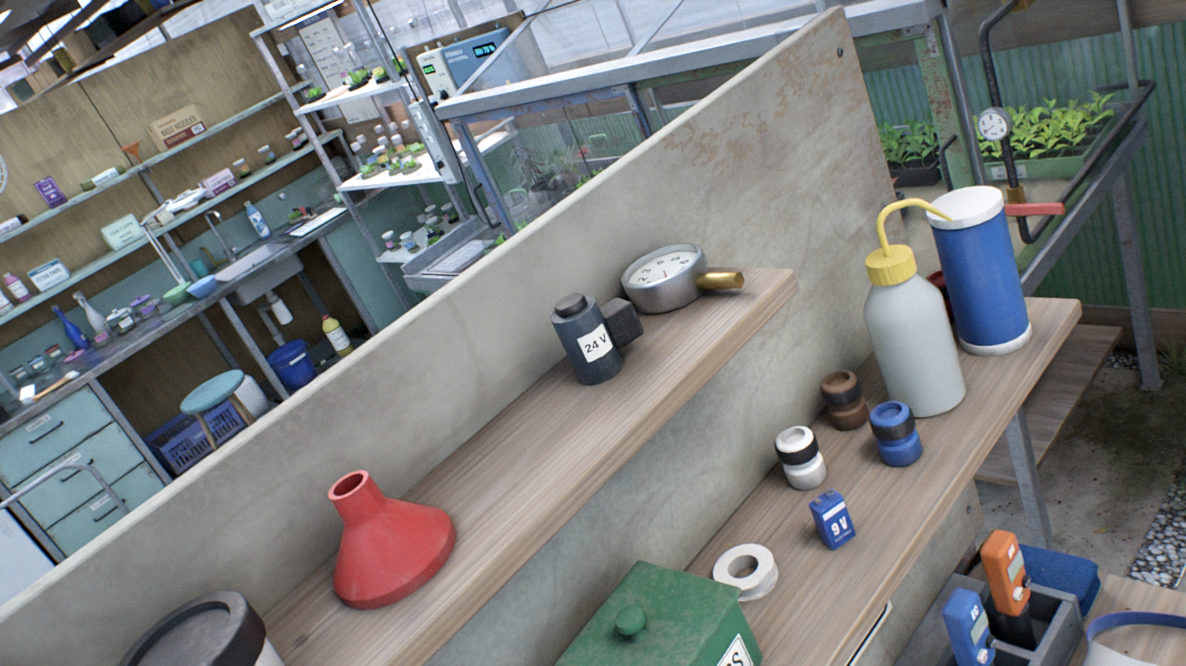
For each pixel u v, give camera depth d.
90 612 0.499
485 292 0.657
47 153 4.429
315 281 5.382
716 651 0.650
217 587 0.545
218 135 4.956
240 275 4.465
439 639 0.496
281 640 0.532
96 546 0.502
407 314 0.630
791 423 0.912
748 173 0.841
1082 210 2.030
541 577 0.711
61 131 4.461
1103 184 2.099
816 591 0.735
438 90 3.421
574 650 0.678
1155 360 2.545
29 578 3.935
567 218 0.702
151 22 5.298
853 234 0.961
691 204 0.793
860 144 0.957
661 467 0.792
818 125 0.906
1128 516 2.239
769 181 0.862
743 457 0.866
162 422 4.871
